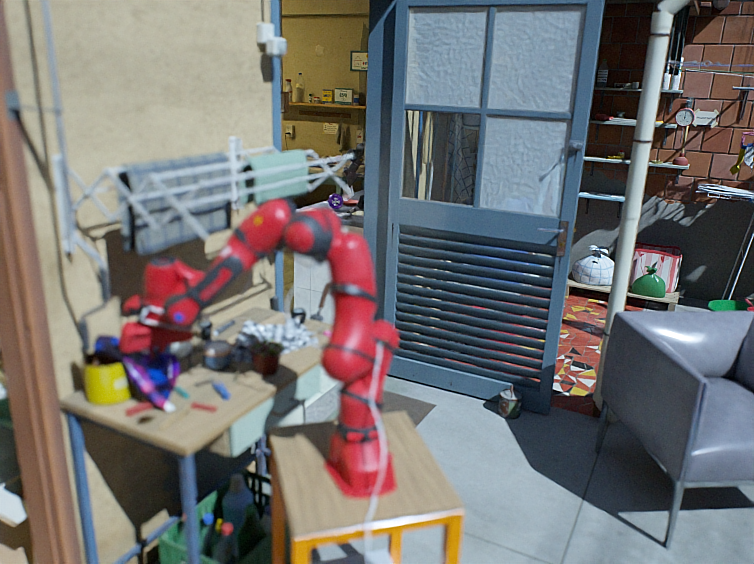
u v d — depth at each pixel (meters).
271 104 2.428
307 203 6.868
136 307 1.705
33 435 1.795
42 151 1.629
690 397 2.264
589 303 5.095
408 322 3.866
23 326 1.695
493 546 2.421
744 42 4.683
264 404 1.865
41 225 1.663
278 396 1.926
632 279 5.137
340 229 1.614
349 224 3.704
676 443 2.347
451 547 1.595
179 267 1.661
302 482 1.630
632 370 2.662
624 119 5.054
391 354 1.645
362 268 1.527
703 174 5.034
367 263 1.539
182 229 1.826
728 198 4.570
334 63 6.275
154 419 1.707
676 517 2.386
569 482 2.821
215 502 2.294
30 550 2.322
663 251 5.244
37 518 1.931
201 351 2.125
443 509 1.550
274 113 2.447
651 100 2.787
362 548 2.387
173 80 1.978
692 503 2.708
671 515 2.403
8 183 1.562
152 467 2.191
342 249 1.515
